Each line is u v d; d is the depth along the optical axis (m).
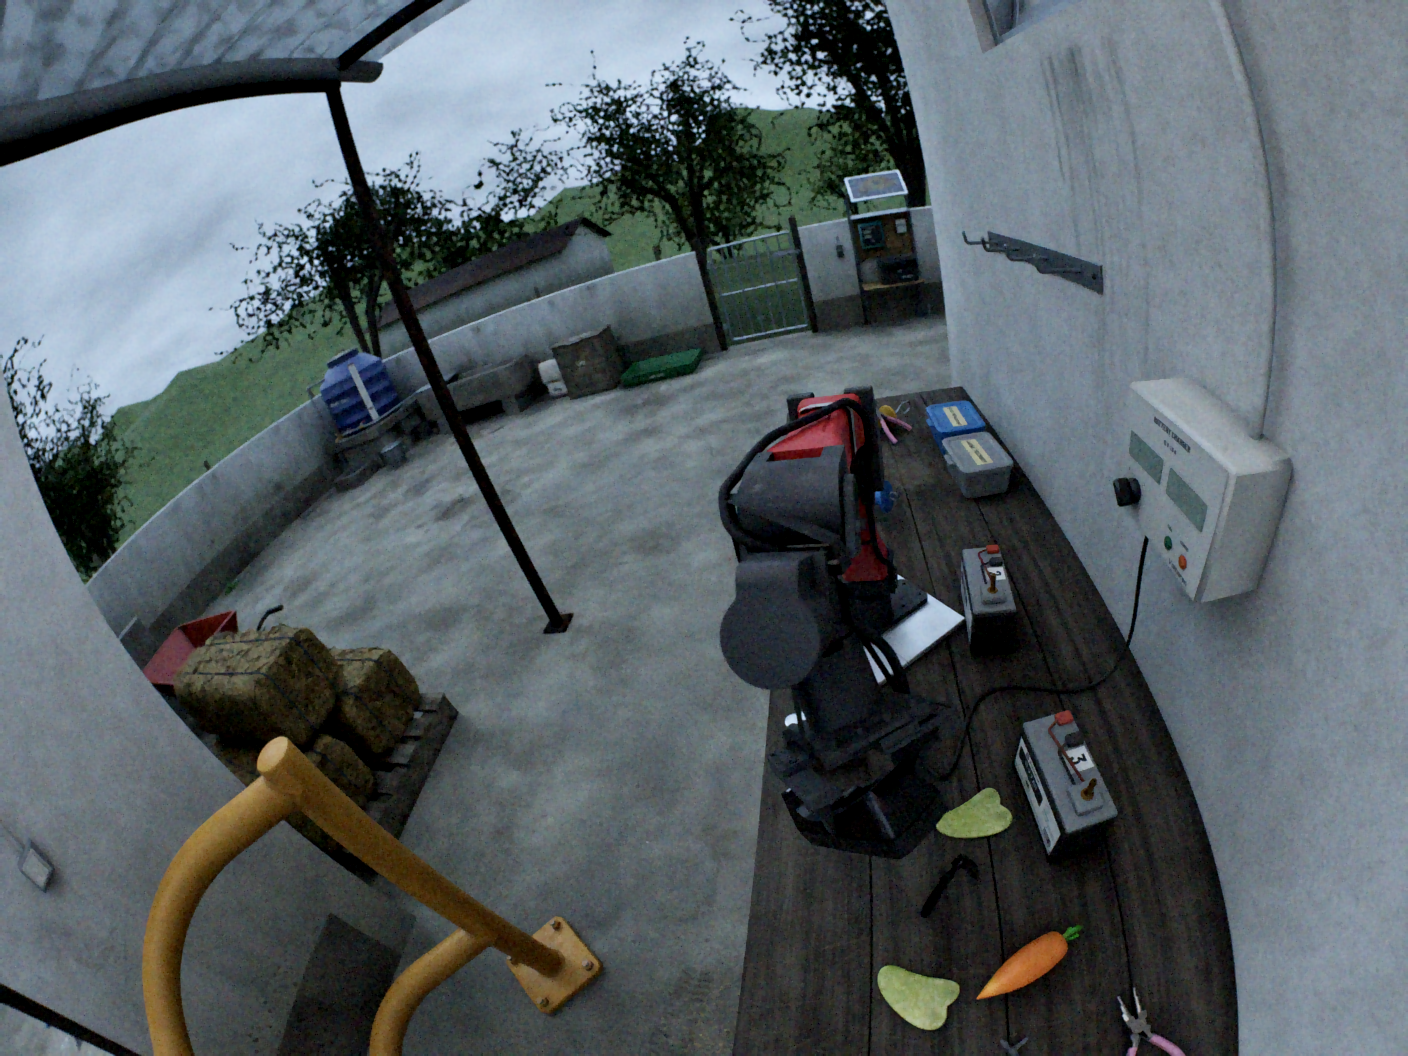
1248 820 0.341
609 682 2.160
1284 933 0.202
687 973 1.156
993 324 1.156
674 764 1.755
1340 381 0.213
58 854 0.332
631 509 3.355
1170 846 0.436
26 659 0.418
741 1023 0.443
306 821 1.393
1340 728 0.219
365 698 1.814
